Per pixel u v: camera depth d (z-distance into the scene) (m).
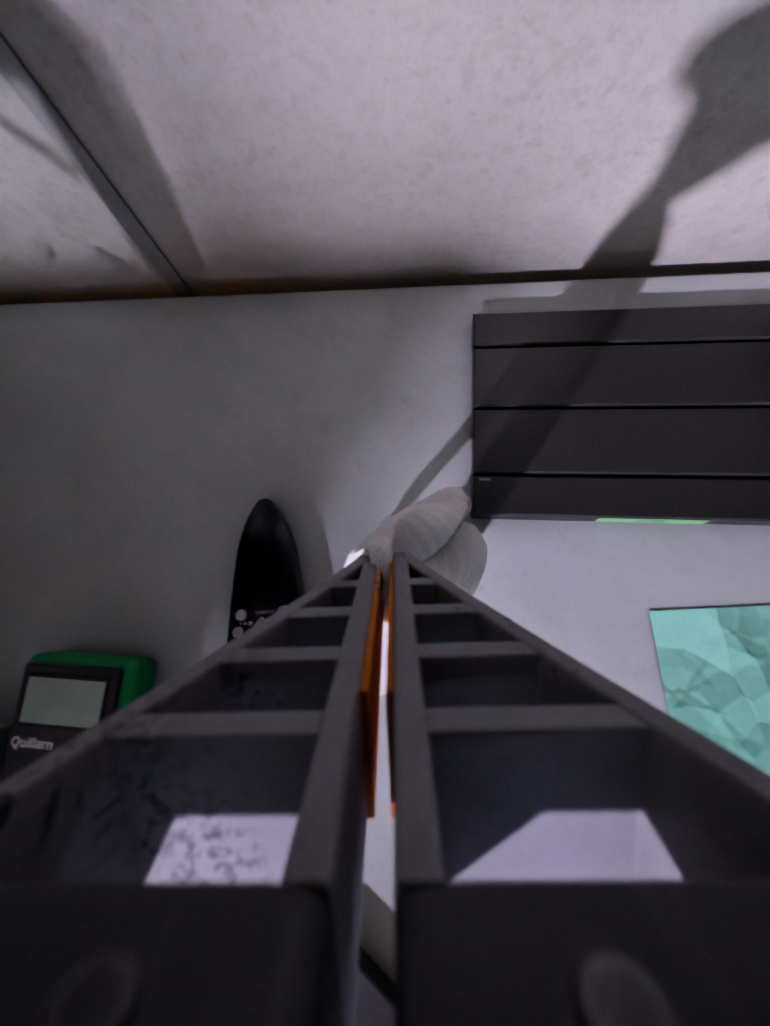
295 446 0.335
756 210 0.300
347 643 0.058
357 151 0.275
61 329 0.391
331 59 0.230
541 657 0.053
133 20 0.218
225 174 0.294
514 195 0.298
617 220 0.312
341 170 0.287
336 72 0.235
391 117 0.255
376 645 0.067
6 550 0.344
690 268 0.351
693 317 0.308
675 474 0.284
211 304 0.377
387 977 0.247
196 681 0.051
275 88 0.244
